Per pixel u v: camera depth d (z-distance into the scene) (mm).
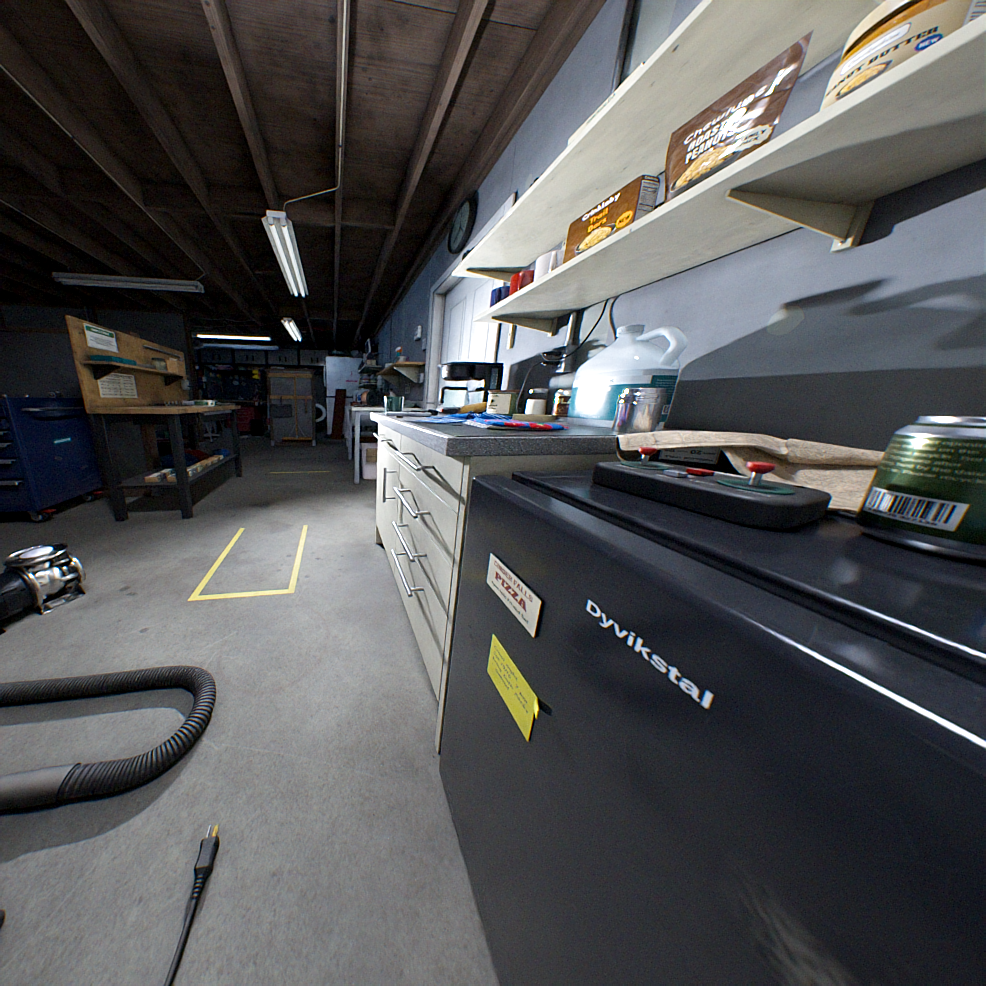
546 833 259
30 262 2599
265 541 1463
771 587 166
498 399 1012
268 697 696
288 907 408
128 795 521
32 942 379
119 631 887
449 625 520
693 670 152
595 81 821
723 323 557
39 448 1597
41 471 1606
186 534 1528
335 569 1228
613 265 587
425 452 647
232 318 4400
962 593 149
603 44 796
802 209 396
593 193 711
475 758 391
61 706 670
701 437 342
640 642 177
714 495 242
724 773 140
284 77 1154
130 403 1791
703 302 587
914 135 299
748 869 132
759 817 128
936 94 260
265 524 1664
